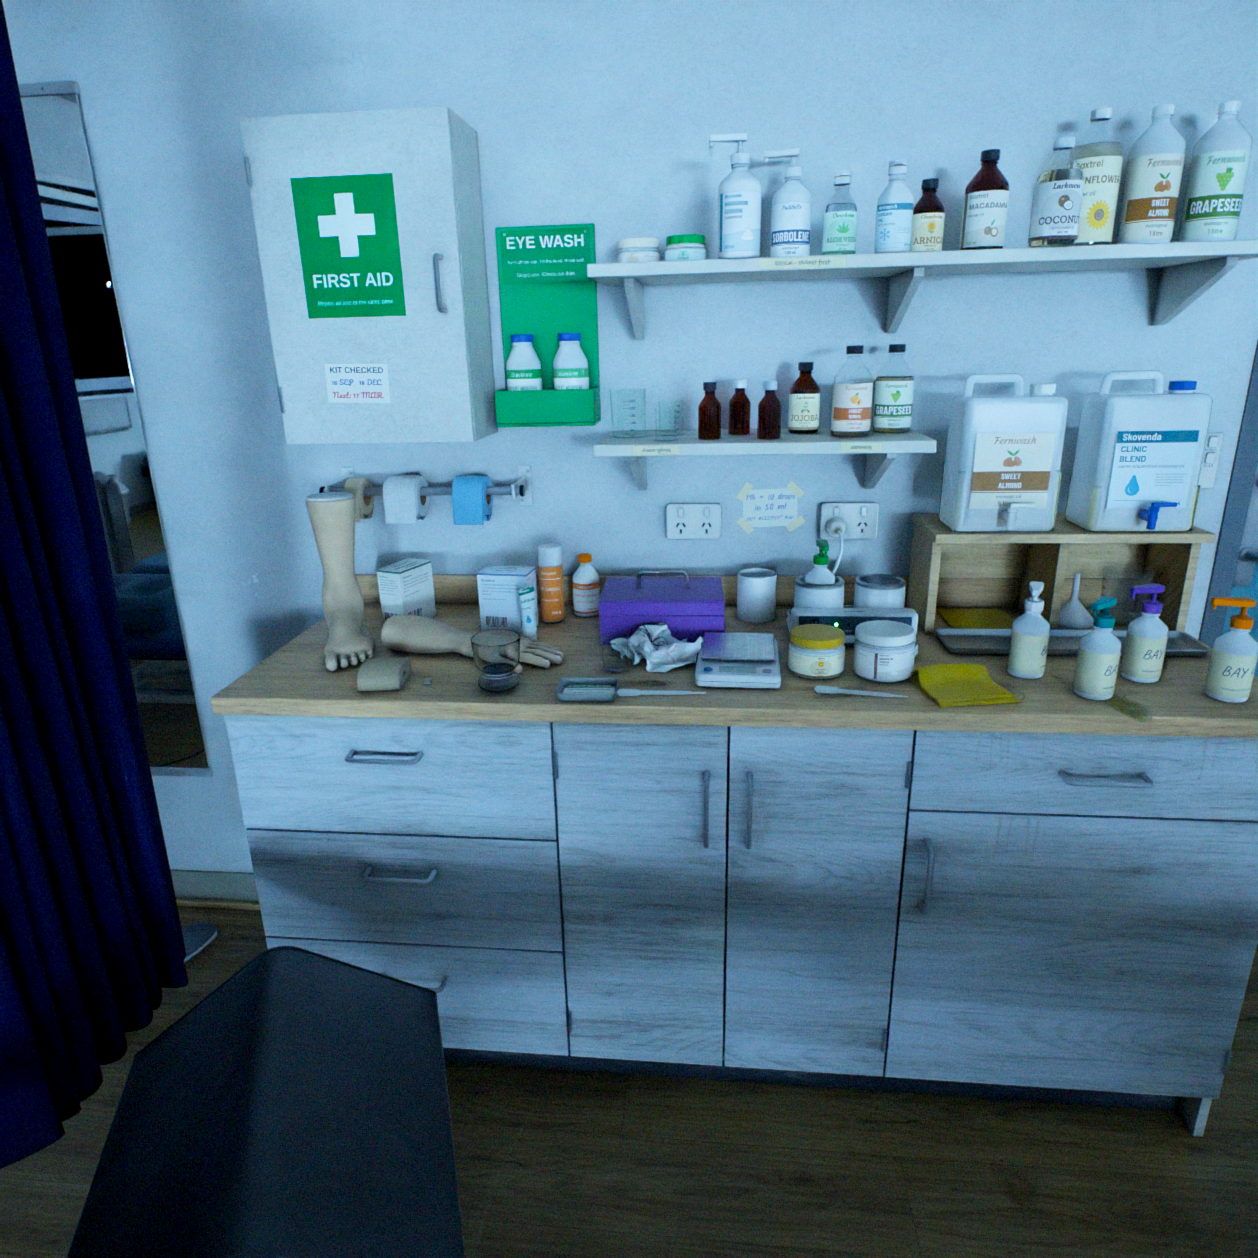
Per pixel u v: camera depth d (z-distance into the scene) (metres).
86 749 1.269
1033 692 1.452
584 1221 1.515
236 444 1.994
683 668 1.600
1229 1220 1.488
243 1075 0.998
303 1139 0.941
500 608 1.816
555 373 1.786
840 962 1.585
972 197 1.500
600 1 1.638
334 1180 0.917
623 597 1.721
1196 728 1.346
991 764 1.430
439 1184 0.989
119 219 1.862
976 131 1.638
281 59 1.729
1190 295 1.569
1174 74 1.576
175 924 1.519
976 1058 1.620
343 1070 1.061
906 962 1.570
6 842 1.110
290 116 1.572
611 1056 1.713
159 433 2.005
